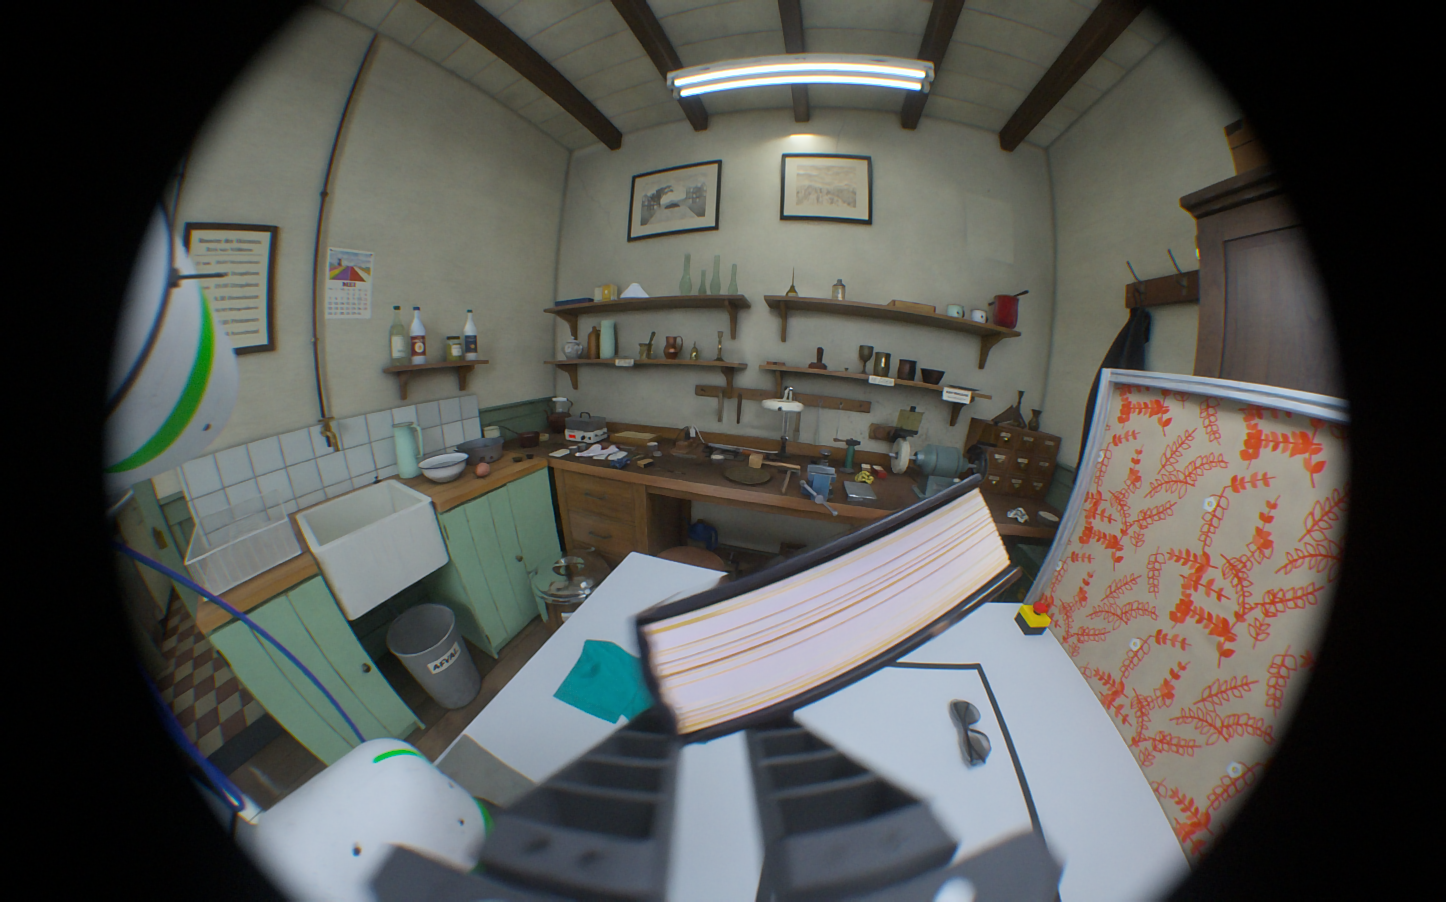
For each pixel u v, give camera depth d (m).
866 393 1.582
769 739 0.075
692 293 1.667
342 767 0.083
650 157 1.459
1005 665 0.484
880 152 1.157
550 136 1.325
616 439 1.740
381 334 0.865
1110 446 0.452
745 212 1.457
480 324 1.381
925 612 0.095
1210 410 0.185
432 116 0.634
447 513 0.899
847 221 1.329
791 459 1.632
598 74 0.885
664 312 1.740
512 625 1.212
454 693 0.803
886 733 0.398
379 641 0.881
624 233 1.651
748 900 0.168
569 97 0.949
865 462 1.635
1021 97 0.588
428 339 1.103
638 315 1.784
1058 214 0.914
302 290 0.480
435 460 1.074
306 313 0.523
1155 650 0.226
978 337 1.325
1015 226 1.066
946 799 0.260
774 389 1.708
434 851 0.086
